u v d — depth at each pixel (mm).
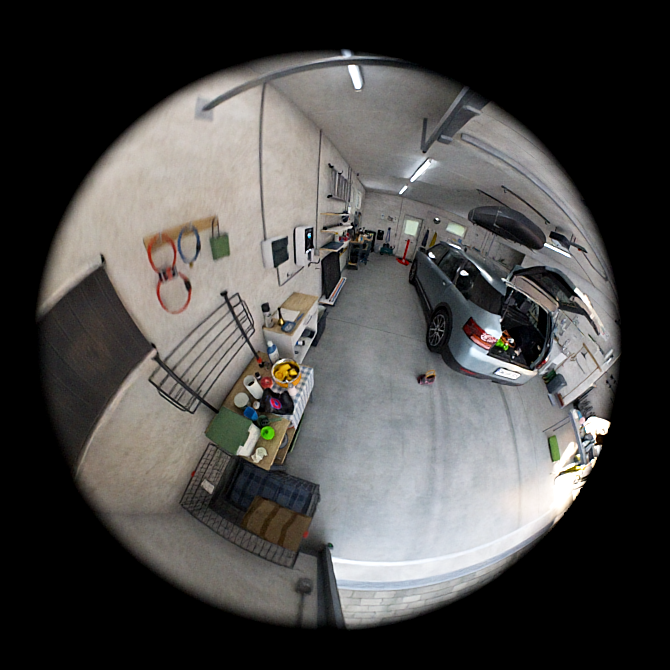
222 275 719
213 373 818
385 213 5160
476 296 1299
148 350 372
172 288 462
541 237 647
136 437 311
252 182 604
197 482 634
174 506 383
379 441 1363
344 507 914
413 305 3237
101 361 188
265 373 1125
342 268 4108
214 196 455
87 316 131
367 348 2253
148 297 365
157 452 403
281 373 1052
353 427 1471
